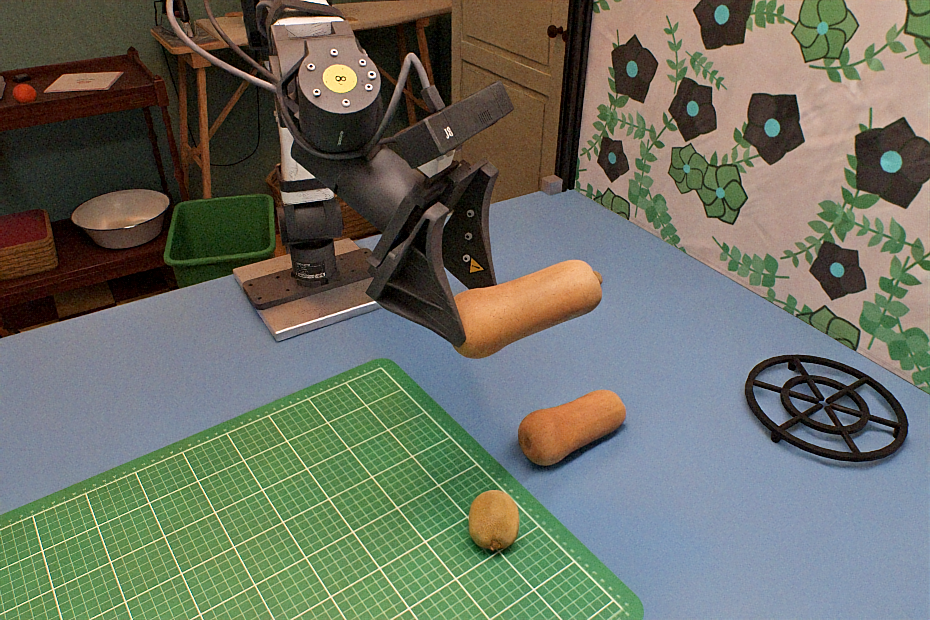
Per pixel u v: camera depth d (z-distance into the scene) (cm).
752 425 80.2
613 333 94.8
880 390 82.9
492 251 112.9
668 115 108.0
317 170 55.3
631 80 112.4
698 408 82.5
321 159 54.5
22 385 84.2
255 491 70.9
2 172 250.8
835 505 70.5
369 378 85.9
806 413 79.3
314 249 96.0
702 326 96.4
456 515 68.8
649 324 96.6
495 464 74.5
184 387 84.4
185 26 232.6
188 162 286.3
